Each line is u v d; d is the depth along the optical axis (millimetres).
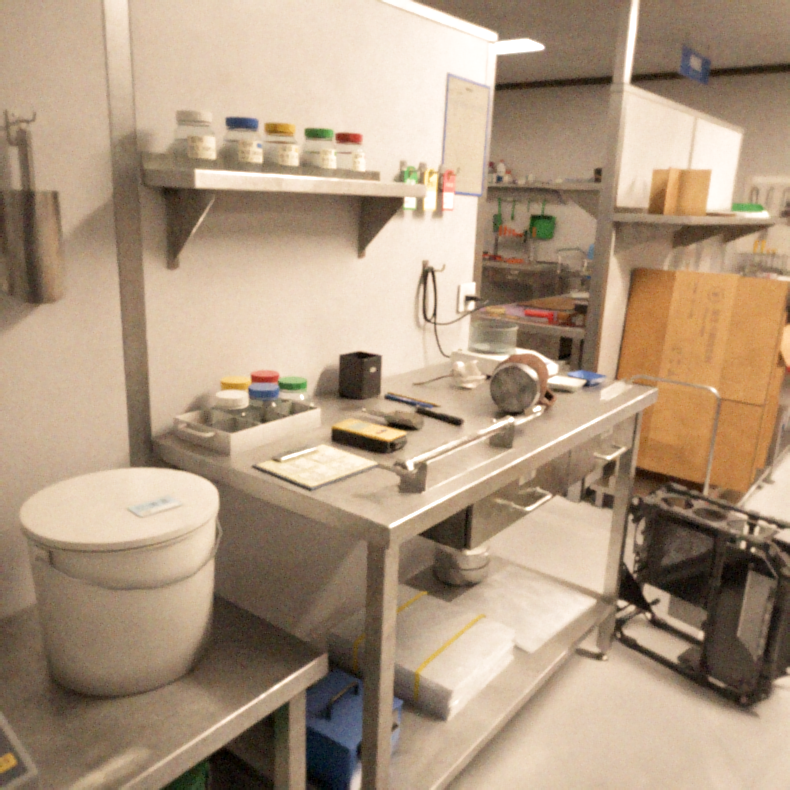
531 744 1868
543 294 7082
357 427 1478
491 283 7409
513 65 5946
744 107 5736
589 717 1975
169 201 1380
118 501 1133
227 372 1577
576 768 1794
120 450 1405
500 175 7017
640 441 3379
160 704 1073
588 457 1782
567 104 6591
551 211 6874
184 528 1059
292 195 1628
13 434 1235
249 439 1404
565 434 1579
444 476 1306
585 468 1780
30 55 1142
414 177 1915
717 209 4240
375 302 1930
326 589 1999
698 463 3231
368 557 1178
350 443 1468
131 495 1157
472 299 2240
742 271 5905
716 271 4475
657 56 5378
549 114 6710
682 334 3226
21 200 1123
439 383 1977
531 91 6774
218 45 1405
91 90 1228
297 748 1236
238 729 1070
